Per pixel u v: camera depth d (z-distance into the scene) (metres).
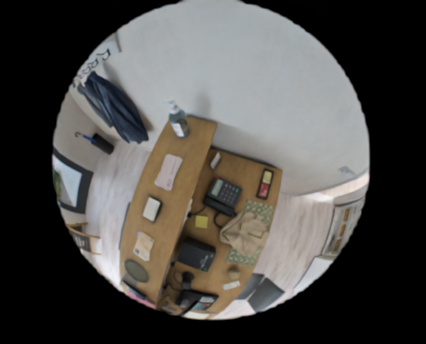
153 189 0.500
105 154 1.772
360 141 0.230
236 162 0.869
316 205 1.383
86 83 0.296
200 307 0.411
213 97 0.478
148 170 0.530
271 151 0.706
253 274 0.796
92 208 1.415
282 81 0.297
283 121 0.454
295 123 0.431
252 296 0.613
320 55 0.126
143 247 0.404
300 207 1.405
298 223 1.326
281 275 1.032
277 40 0.176
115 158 1.736
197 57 0.316
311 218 1.323
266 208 0.751
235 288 0.537
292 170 0.827
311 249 1.121
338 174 0.574
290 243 1.232
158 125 0.879
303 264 1.032
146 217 0.452
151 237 0.425
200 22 0.184
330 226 1.187
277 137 0.566
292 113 0.394
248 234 0.678
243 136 0.672
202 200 0.786
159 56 0.326
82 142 1.249
